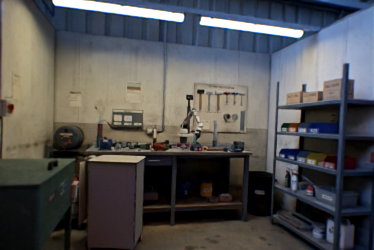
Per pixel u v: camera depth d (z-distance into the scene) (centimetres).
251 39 391.3
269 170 390.2
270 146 389.2
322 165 239.3
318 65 295.6
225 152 304.8
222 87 374.9
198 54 366.1
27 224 109.3
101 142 279.0
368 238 230.0
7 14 193.7
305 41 318.4
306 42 316.5
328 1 402.0
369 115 232.1
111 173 219.2
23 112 228.6
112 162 216.9
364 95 237.5
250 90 387.8
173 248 242.5
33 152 256.1
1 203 106.6
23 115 228.8
